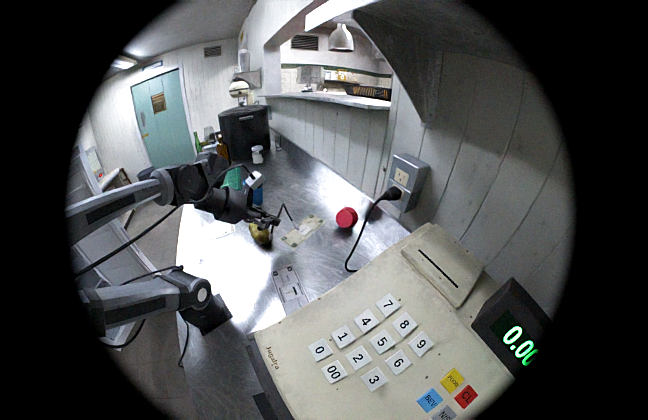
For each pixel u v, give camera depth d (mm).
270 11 661
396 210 464
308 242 528
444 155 290
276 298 386
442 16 82
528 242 165
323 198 704
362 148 507
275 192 735
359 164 545
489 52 106
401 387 124
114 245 528
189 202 237
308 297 392
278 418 137
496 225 223
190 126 2355
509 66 105
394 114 361
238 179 823
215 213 319
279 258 479
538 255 145
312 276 438
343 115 526
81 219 66
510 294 112
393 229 473
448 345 138
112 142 1538
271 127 1310
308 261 474
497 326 113
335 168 678
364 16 126
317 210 646
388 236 500
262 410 151
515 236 189
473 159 237
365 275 234
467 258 210
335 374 153
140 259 652
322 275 441
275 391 165
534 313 81
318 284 420
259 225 365
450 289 176
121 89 1192
